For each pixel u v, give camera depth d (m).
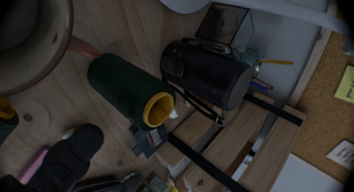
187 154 0.374
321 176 0.525
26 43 0.124
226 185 0.318
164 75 0.289
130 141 0.324
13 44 0.126
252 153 0.615
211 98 0.234
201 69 0.232
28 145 0.182
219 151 0.375
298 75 0.403
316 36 0.321
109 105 0.248
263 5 0.177
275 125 0.399
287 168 0.639
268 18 0.375
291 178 0.655
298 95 0.418
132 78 0.156
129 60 0.238
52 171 0.103
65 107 0.199
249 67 0.221
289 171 0.640
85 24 0.174
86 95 0.214
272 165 0.336
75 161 0.117
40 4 0.122
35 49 0.108
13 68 0.096
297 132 0.377
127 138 0.313
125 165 0.348
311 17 0.149
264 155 0.353
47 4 0.106
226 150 0.374
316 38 0.324
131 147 0.335
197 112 0.460
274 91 0.485
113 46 0.211
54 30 0.098
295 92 0.419
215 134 0.682
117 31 0.205
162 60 0.272
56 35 0.093
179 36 0.291
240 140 0.386
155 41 0.257
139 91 0.144
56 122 0.198
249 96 0.467
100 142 0.133
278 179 0.727
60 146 0.118
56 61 0.090
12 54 0.114
